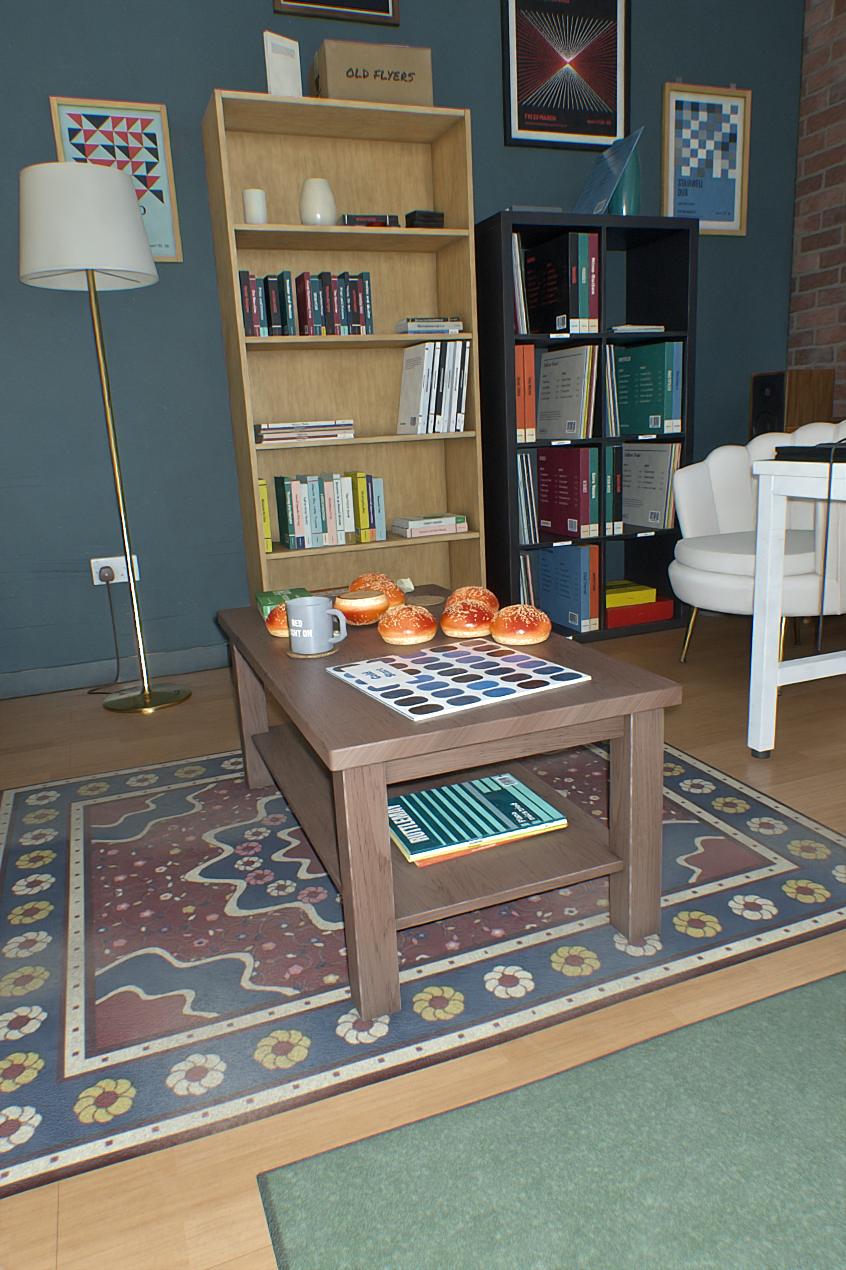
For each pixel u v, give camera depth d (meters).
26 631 2.873
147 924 1.504
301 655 1.551
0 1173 1.007
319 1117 1.071
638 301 3.321
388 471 3.183
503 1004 1.250
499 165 3.121
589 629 3.218
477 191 3.112
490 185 3.124
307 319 2.754
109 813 1.955
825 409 3.404
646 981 1.284
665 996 1.258
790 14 3.417
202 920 1.507
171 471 2.933
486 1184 0.959
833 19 3.320
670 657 2.963
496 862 1.382
